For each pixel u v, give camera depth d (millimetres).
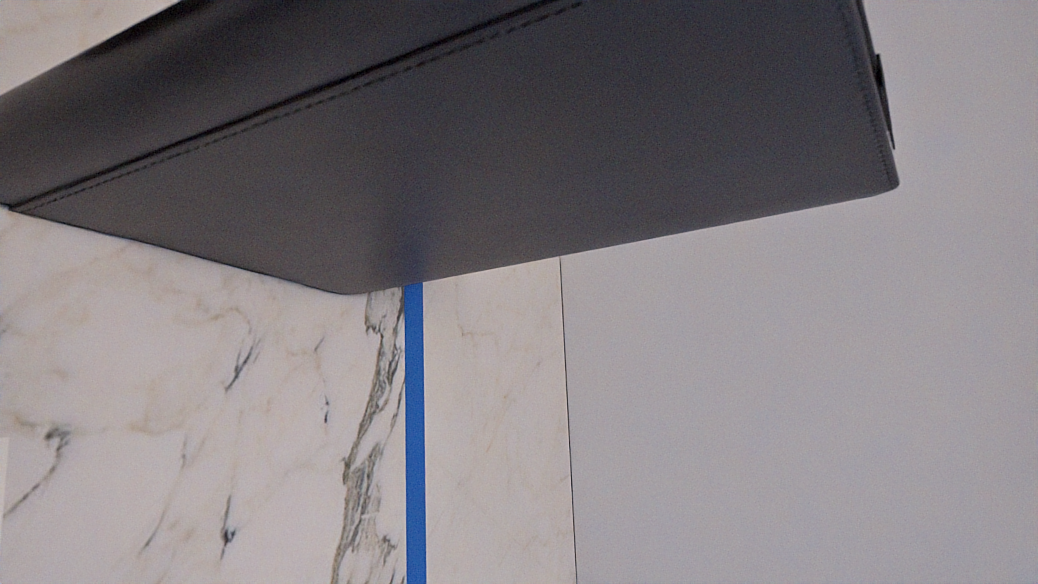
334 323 319
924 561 378
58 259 223
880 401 400
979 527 368
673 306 469
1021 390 369
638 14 128
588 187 205
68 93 165
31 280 216
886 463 393
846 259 420
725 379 444
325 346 312
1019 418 367
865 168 198
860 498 397
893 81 423
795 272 433
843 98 160
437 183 200
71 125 171
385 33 134
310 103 156
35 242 218
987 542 366
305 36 137
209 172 189
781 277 437
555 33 133
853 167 197
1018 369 371
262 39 139
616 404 478
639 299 482
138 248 246
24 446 208
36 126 174
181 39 146
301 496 290
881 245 412
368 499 321
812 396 418
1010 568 359
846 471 403
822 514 405
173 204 210
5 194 204
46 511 211
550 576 445
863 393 405
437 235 242
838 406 410
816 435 413
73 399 221
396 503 336
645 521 456
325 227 232
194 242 244
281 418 287
